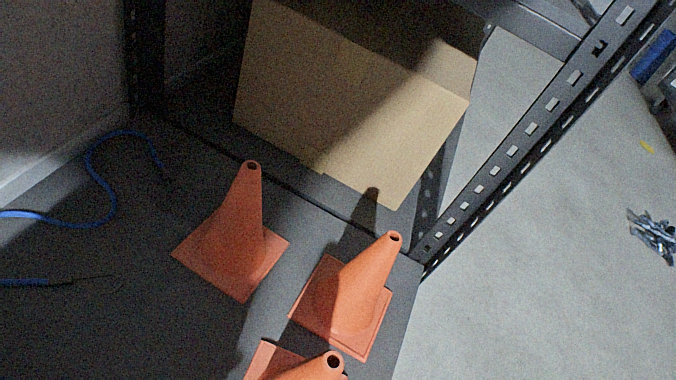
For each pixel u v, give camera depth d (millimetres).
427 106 559
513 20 388
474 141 1123
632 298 892
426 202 762
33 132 497
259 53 609
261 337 483
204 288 501
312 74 595
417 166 631
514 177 472
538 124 435
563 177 1168
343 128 635
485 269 791
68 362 390
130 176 575
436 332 653
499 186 505
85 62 523
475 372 625
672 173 1558
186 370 428
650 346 801
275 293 530
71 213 504
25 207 485
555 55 392
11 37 398
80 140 581
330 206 671
